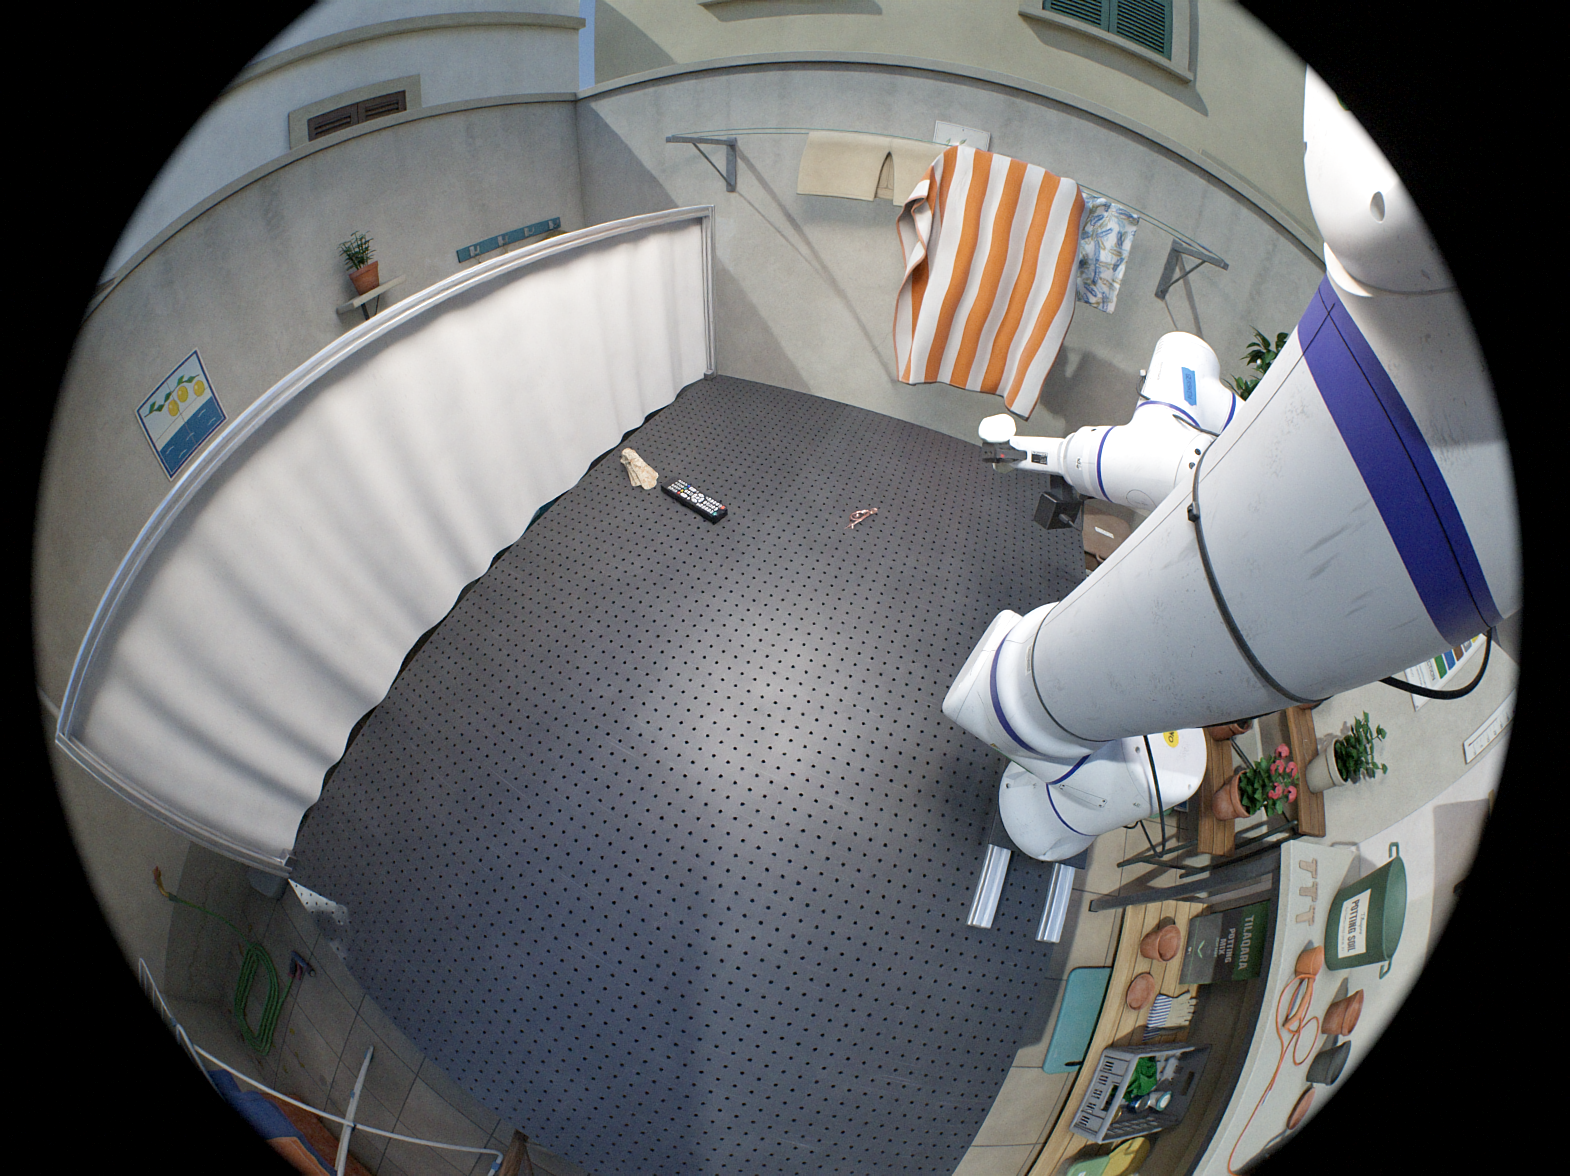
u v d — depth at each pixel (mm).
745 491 1065
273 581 400
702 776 652
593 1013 409
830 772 665
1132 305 1117
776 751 684
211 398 483
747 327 1919
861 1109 331
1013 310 1070
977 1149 529
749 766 666
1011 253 933
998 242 916
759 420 1275
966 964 471
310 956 652
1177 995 624
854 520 1017
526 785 618
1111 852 1168
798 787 648
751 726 708
